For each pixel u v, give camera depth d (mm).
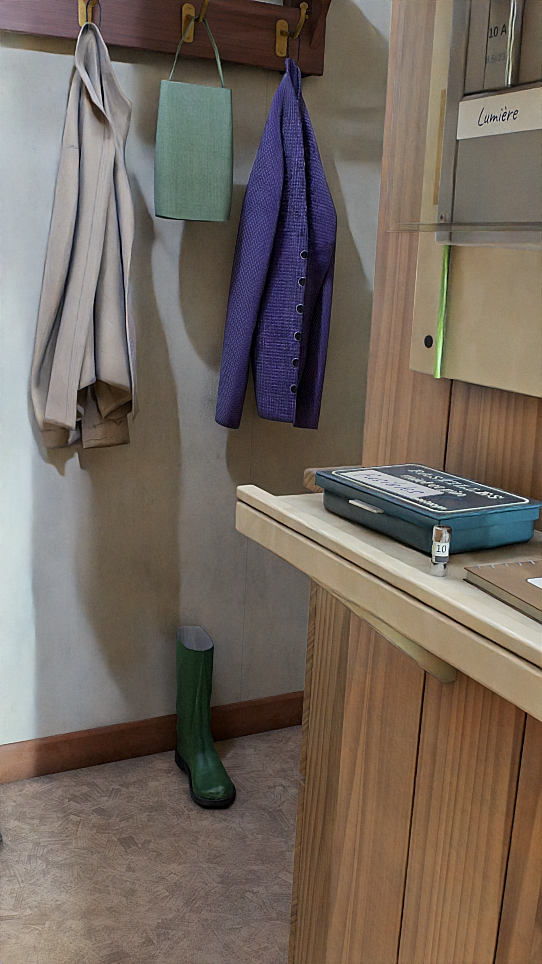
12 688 2139
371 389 669
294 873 1014
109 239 1834
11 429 2008
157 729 2328
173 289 2102
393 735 671
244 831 2038
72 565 2139
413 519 476
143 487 2175
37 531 2084
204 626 2331
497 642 364
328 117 2178
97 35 1794
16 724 2163
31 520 2072
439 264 568
